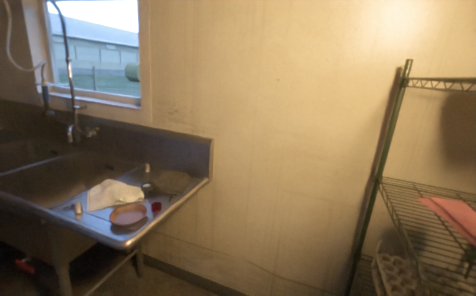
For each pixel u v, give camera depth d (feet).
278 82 3.720
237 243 4.797
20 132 6.176
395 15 3.001
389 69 3.168
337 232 3.999
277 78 3.710
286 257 4.476
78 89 5.704
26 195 4.437
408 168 3.385
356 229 3.872
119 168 5.020
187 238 5.250
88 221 3.080
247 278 4.940
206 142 4.298
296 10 3.378
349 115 3.483
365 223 3.525
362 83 3.320
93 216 3.186
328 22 3.278
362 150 3.540
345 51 3.295
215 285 5.290
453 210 2.447
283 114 3.819
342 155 3.659
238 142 4.221
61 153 5.586
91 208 3.335
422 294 2.712
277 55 3.624
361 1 3.087
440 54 2.944
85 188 5.531
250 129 4.081
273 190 4.218
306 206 4.077
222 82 4.044
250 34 3.684
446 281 2.782
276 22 3.510
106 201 3.471
